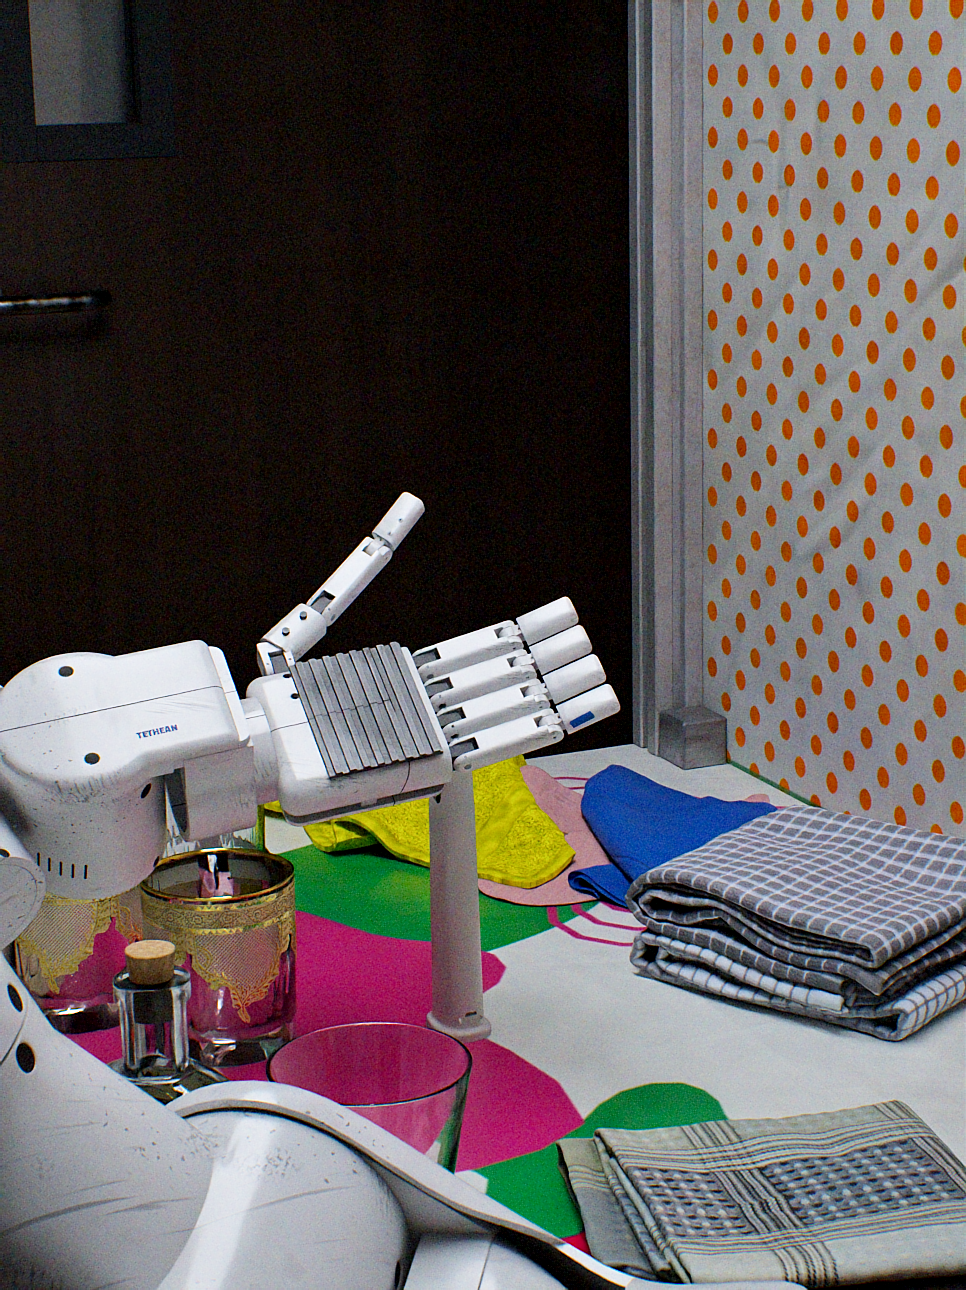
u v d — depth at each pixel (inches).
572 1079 51.02
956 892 54.50
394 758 47.41
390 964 57.49
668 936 55.55
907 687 63.13
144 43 95.59
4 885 45.13
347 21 98.54
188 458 99.84
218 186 97.96
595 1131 46.86
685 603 72.59
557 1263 28.44
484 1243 27.91
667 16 68.42
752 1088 50.41
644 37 68.83
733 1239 42.39
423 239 101.68
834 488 65.30
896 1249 41.51
